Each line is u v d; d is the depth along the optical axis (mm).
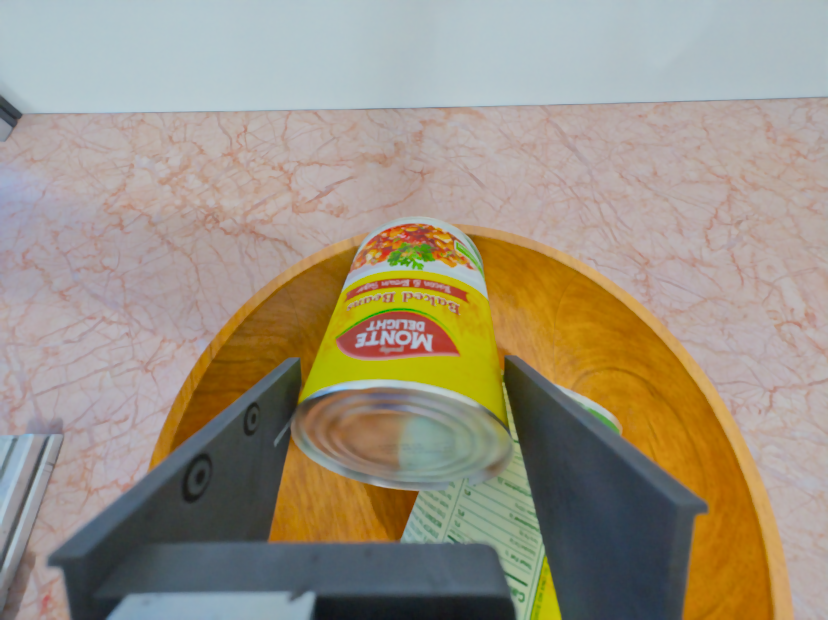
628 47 283
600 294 165
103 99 307
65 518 188
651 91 321
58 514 188
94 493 193
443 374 87
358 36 266
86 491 193
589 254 260
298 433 113
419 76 298
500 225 271
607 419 128
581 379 187
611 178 292
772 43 286
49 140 304
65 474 196
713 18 266
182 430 137
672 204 281
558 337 192
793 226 272
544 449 84
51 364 222
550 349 195
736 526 130
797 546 185
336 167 295
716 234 269
